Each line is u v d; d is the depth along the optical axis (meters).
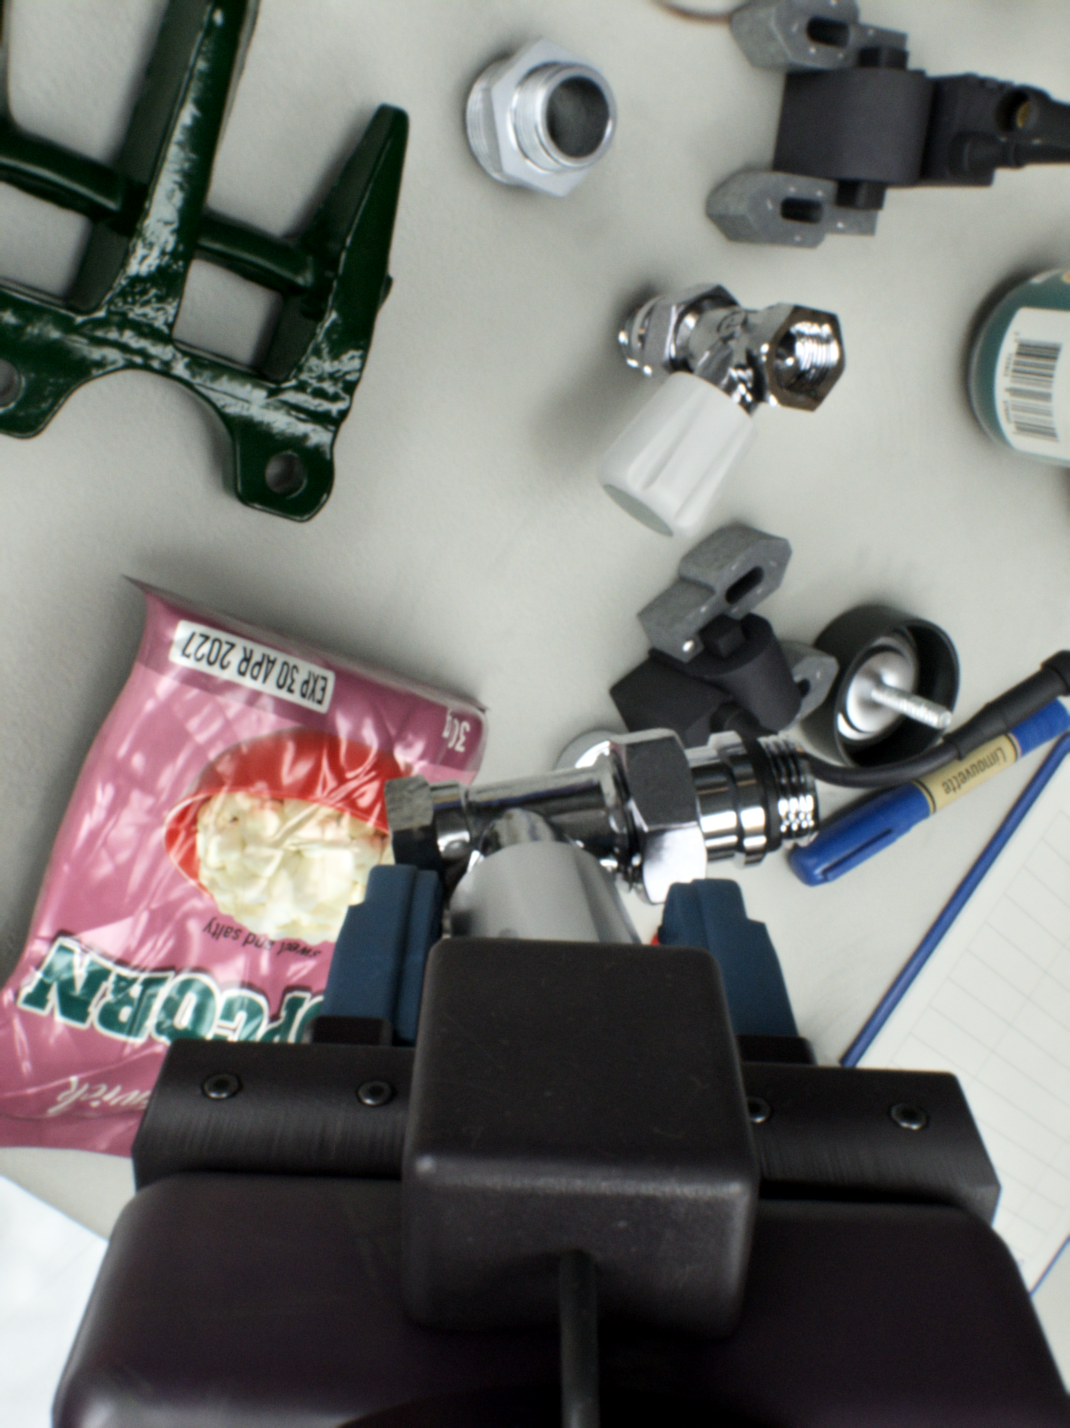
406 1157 0.124
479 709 0.428
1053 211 0.499
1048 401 0.466
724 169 0.430
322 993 0.409
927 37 0.451
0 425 0.336
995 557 0.540
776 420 0.469
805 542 0.492
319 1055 0.166
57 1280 0.535
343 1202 0.145
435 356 0.404
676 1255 0.125
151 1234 0.140
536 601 0.446
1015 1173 0.669
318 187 0.373
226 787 0.370
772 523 0.482
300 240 0.362
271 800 0.372
